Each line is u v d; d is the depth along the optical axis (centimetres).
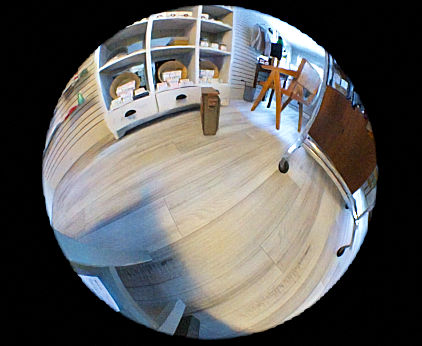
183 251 25.7
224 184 41.9
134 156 50.9
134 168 45.3
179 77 71.1
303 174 47.1
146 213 32.3
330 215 28.2
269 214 33.8
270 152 56.9
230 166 48.1
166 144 57.4
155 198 36.5
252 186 41.6
